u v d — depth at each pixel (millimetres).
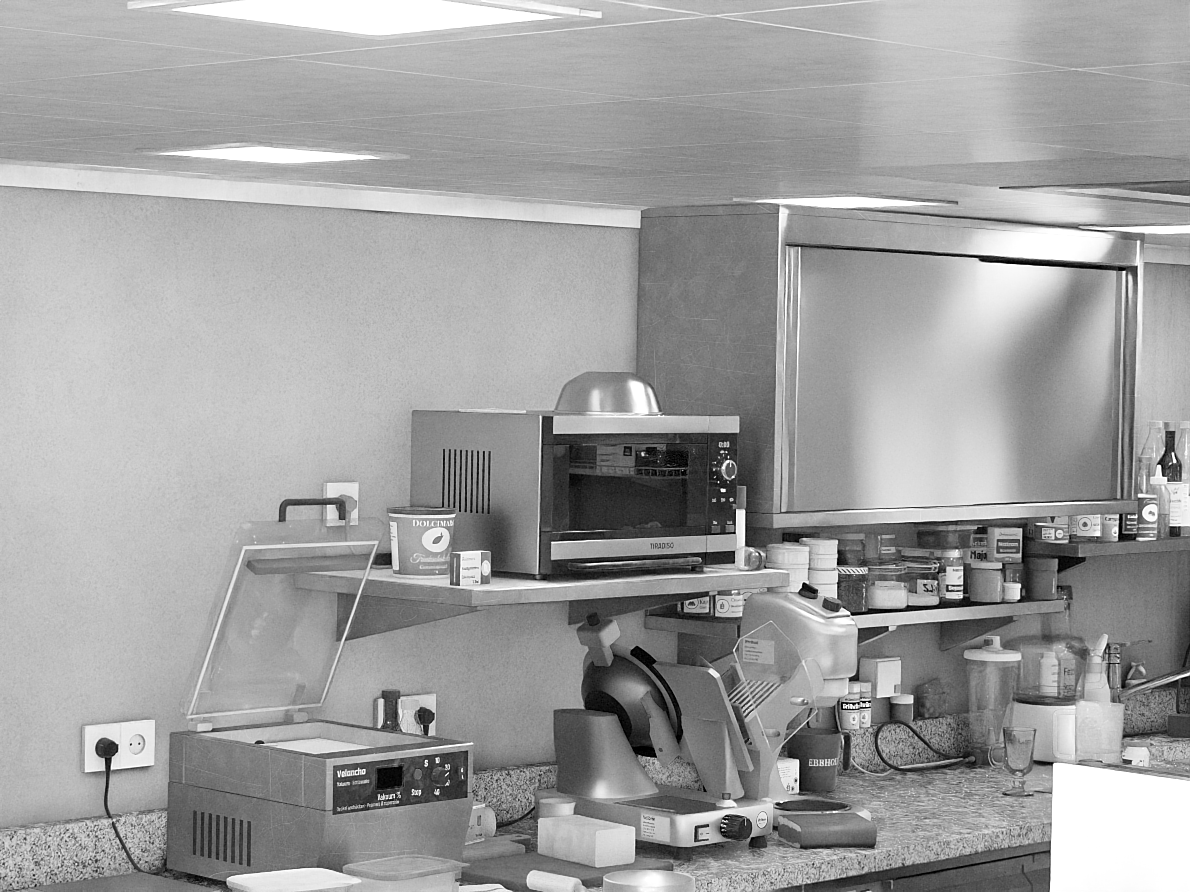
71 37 3073
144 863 5277
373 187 5637
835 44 3002
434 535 5433
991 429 6525
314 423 5588
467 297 5864
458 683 5883
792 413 6004
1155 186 5136
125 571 5280
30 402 5120
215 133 4370
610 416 5497
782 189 5495
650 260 6189
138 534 5298
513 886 5155
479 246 5883
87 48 3181
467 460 5556
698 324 6093
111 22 2927
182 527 5369
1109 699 7200
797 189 5486
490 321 5912
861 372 6143
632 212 6191
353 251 5643
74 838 5165
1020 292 6586
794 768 6388
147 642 5321
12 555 5104
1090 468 6806
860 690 6742
